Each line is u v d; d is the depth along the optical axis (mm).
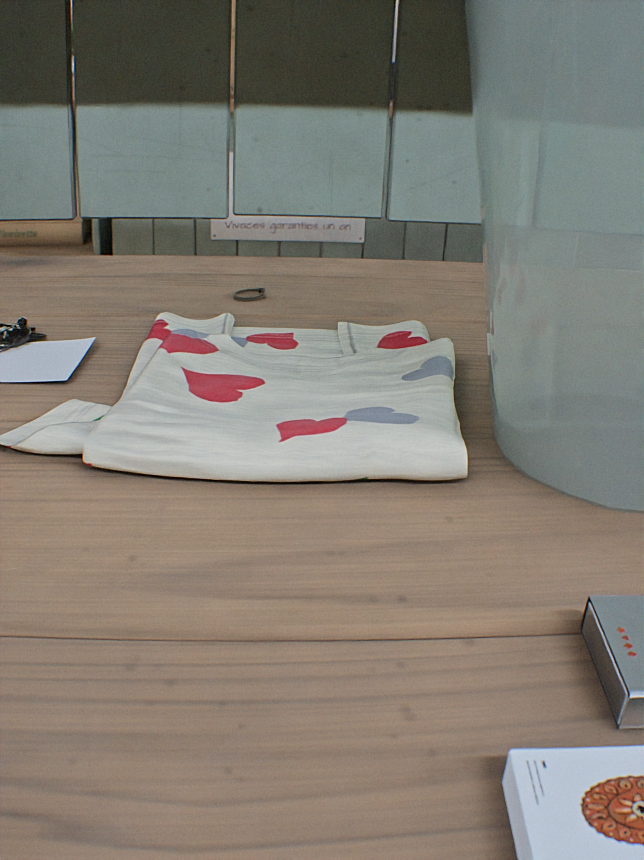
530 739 222
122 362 456
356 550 304
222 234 2321
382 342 486
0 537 299
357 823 195
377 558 300
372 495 339
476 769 212
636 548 311
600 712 232
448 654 254
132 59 588
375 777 209
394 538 312
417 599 279
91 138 610
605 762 200
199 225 2309
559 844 177
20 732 215
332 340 493
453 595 281
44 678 235
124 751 212
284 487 342
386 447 339
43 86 590
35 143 607
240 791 203
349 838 191
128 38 581
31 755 208
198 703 230
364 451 339
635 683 223
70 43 584
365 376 428
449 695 238
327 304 563
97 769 206
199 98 604
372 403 388
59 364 443
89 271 617
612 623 247
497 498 341
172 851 185
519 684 243
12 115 597
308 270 638
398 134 625
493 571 295
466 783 208
